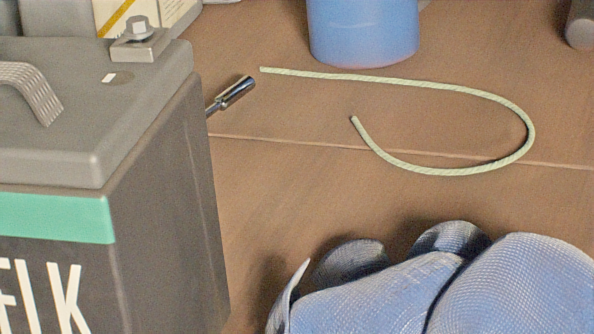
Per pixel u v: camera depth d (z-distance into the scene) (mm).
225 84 998
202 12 1132
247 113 952
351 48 991
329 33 993
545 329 622
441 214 807
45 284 588
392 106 942
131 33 631
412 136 899
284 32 1077
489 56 1004
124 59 630
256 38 1071
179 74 636
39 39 667
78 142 560
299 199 837
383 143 894
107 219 561
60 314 594
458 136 894
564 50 1004
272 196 844
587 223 782
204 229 678
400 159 872
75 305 589
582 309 628
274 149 899
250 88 963
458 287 622
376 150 876
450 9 1093
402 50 1001
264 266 772
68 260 577
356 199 831
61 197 561
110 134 565
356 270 705
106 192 559
